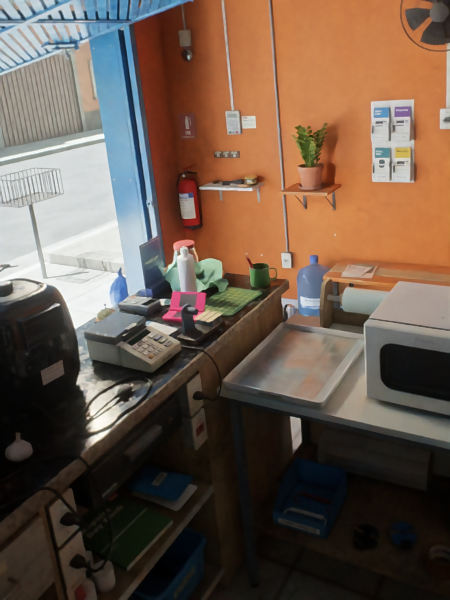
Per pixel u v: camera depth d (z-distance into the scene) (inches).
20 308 61.15
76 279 222.07
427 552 74.32
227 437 83.20
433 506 84.06
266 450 94.68
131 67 152.44
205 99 172.17
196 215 180.57
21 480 53.59
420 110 143.48
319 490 89.07
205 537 82.01
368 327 67.02
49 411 64.19
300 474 90.97
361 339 84.54
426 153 145.83
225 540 84.72
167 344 72.82
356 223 160.52
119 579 66.96
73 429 60.52
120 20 140.96
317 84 154.24
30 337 61.19
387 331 65.93
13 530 49.63
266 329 91.74
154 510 76.85
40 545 53.22
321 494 88.23
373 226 158.37
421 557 75.96
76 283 217.83
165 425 68.69
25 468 54.92
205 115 173.80
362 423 66.68
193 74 171.64
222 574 84.45
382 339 66.55
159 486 77.86
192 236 189.71
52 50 160.60
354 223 160.81
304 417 72.26
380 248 159.27
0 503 50.93
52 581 55.46
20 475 54.28
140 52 166.10
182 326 77.39
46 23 124.21
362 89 148.87
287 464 95.55
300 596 83.88
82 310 192.50
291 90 158.27
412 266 153.69
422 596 82.09
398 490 87.70
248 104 165.81
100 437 58.76
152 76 171.15
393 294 74.11
